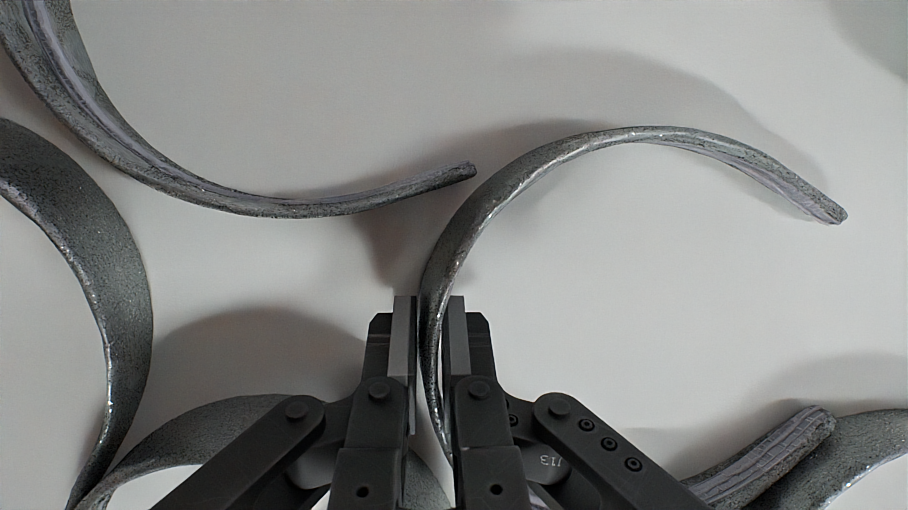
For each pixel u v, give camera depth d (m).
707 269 0.191
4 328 0.187
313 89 0.177
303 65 0.176
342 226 0.185
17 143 0.163
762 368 0.198
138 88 0.176
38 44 0.150
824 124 0.185
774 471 0.187
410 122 0.180
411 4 0.174
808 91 0.183
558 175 0.184
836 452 0.186
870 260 0.193
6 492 0.197
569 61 0.179
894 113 0.185
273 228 0.184
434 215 0.185
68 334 0.188
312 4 0.173
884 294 0.195
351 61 0.176
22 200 0.148
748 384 0.199
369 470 0.109
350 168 0.182
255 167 0.181
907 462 0.206
